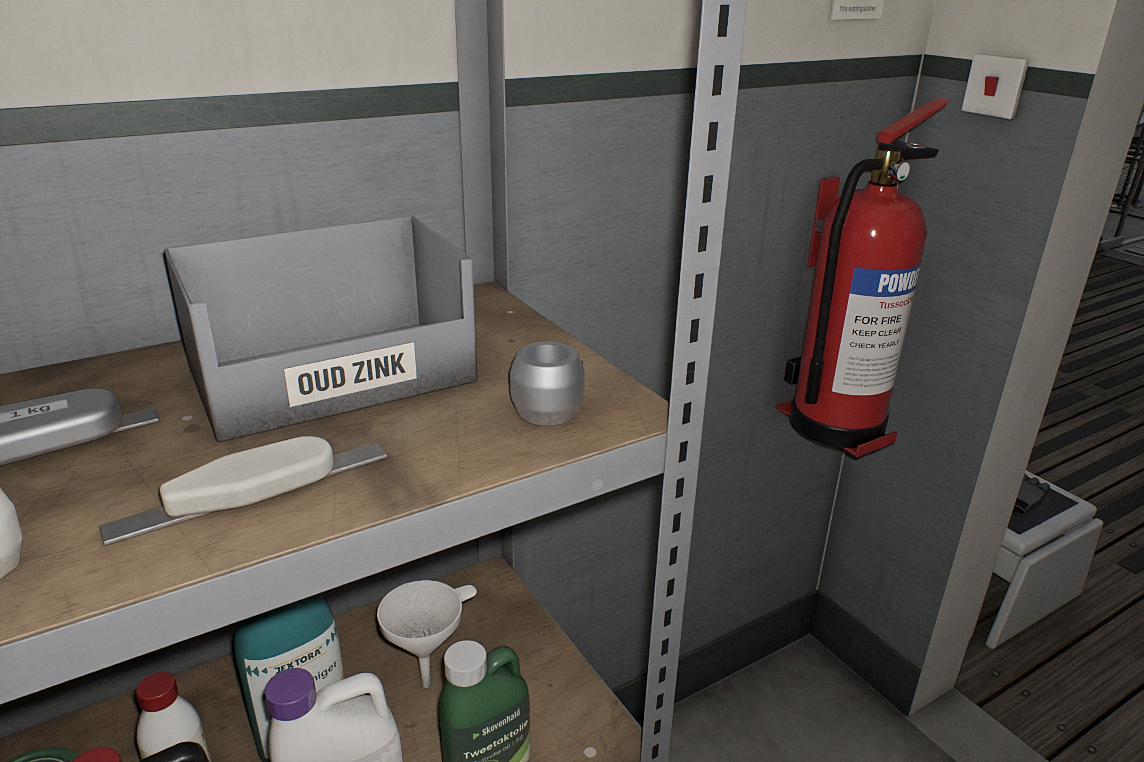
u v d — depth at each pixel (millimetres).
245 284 766
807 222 1264
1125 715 1606
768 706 1608
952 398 1347
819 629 1752
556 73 944
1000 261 1223
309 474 599
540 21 908
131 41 718
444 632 897
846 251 1163
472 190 942
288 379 668
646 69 1005
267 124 802
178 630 522
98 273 776
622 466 679
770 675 1678
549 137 971
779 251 1257
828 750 1521
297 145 825
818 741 1538
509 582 1143
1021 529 1717
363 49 822
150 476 617
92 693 947
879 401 1259
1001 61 1142
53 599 499
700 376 681
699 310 650
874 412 1264
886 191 1154
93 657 499
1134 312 3481
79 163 733
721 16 549
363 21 812
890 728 1567
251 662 804
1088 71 1063
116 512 577
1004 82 1145
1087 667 1714
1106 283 3796
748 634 1649
